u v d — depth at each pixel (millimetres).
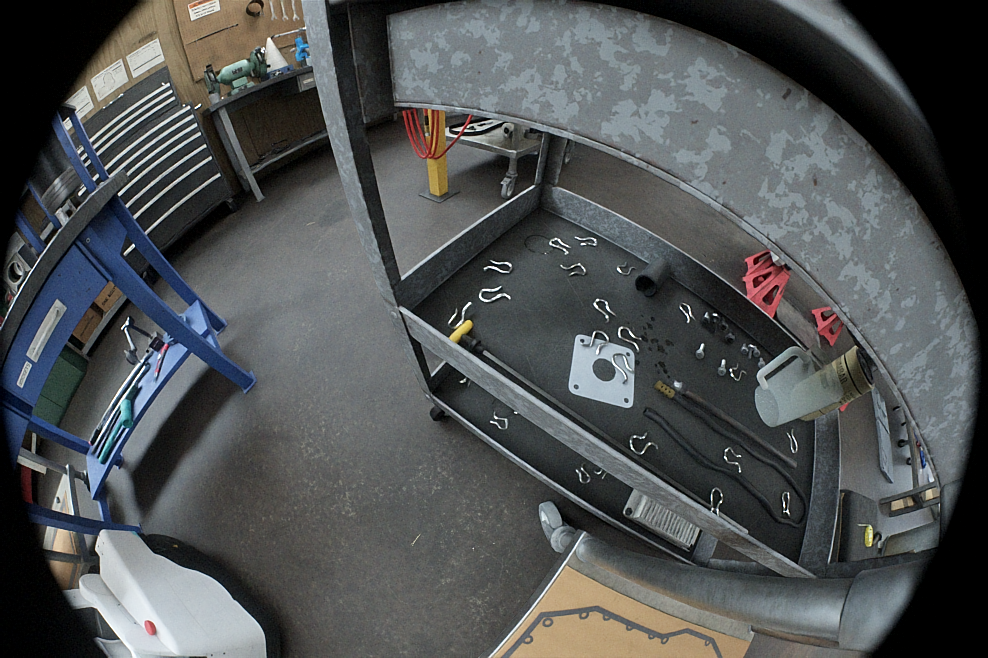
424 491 714
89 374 648
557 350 417
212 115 984
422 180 1607
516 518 688
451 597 558
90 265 170
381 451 763
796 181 55
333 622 467
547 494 726
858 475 617
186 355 644
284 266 1156
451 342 333
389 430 799
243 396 798
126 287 290
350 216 1376
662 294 502
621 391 386
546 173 552
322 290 1076
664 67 61
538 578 596
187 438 668
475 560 620
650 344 434
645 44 57
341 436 774
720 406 376
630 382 394
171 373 599
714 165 79
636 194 1741
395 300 343
